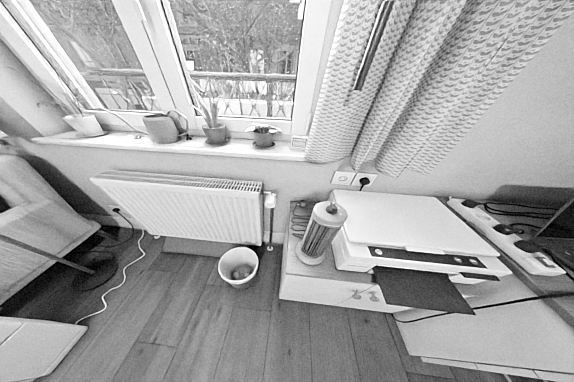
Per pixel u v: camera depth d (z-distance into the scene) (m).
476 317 0.520
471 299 0.539
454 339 0.573
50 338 0.651
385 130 0.444
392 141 0.415
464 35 0.265
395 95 0.318
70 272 1.004
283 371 0.692
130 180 0.721
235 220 0.858
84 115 0.728
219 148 0.666
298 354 0.736
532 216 0.606
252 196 0.688
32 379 0.624
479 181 0.649
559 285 0.403
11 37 0.566
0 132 0.582
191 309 0.865
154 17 0.490
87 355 0.715
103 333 0.776
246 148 0.674
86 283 0.940
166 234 1.073
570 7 0.231
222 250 1.084
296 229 0.680
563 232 0.489
